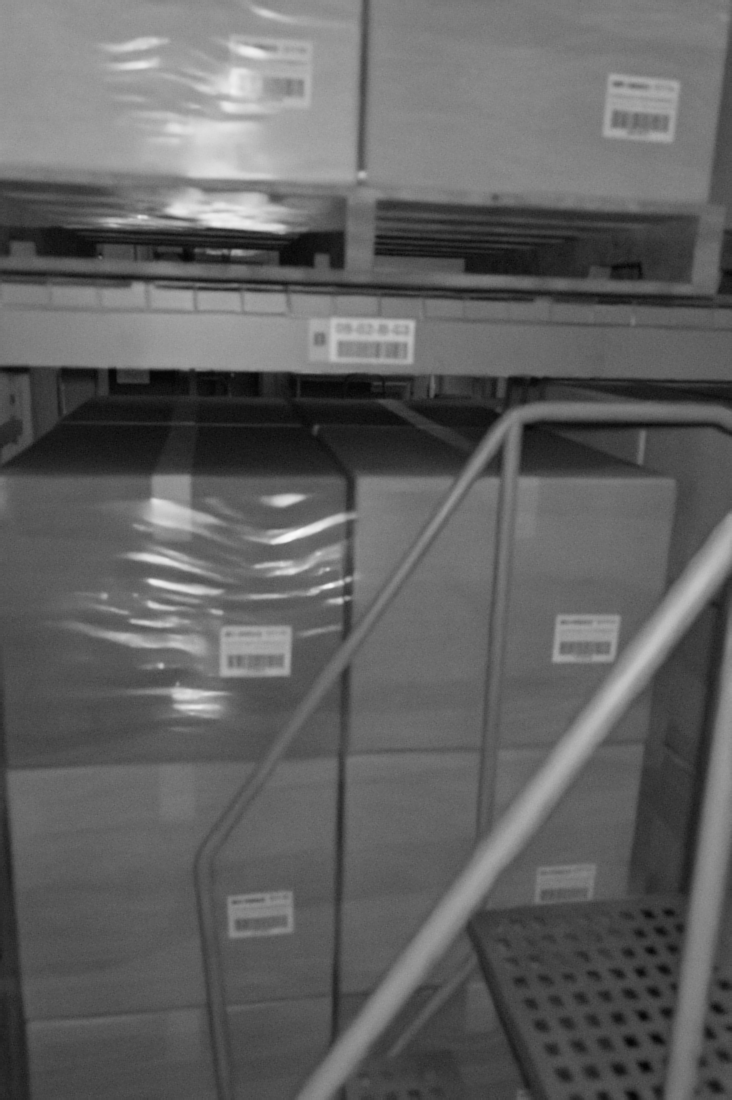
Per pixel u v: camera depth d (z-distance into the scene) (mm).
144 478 1262
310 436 1708
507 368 1361
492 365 1356
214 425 1822
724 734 724
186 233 1871
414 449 1588
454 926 723
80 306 1239
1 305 1221
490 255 2215
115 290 1247
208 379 8063
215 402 2260
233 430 1757
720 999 1249
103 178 1142
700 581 683
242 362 1297
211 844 1319
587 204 1244
